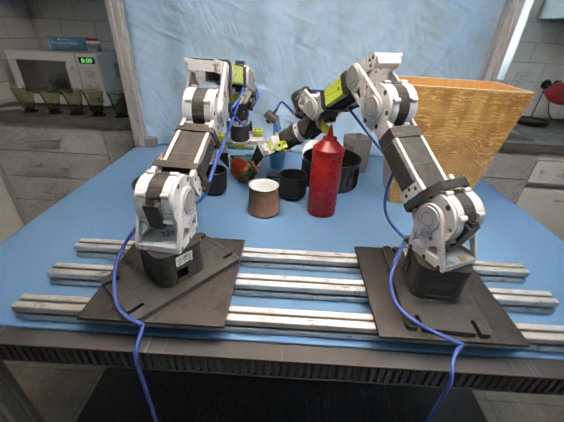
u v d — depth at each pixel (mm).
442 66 1098
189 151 550
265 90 1154
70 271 562
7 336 479
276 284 555
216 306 498
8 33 1639
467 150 798
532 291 568
